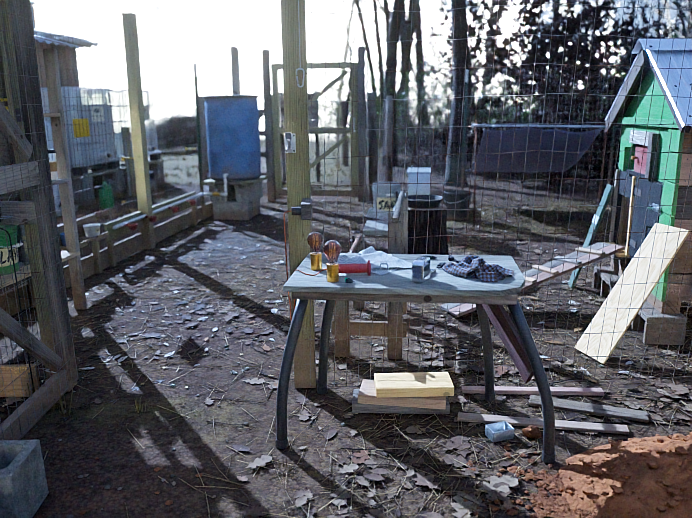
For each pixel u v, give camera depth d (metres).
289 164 2.291
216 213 6.454
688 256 2.845
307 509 1.753
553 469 1.926
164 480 1.891
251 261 4.679
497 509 1.728
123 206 7.557
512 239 5.308
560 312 3.406
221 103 6.120
